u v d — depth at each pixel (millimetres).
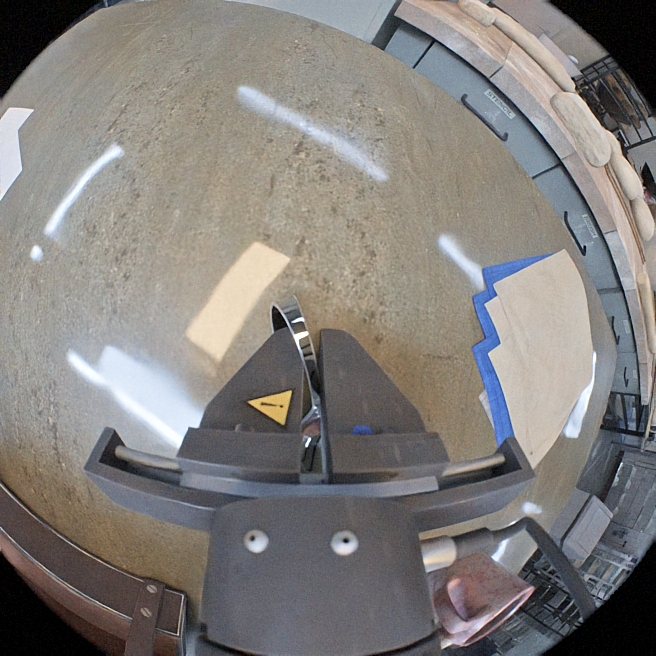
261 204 151
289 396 94
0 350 94
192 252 140
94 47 92
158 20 115
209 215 143
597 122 179
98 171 121
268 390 97
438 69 300
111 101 117
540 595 1046
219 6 135
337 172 163
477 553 173
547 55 242
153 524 125
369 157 170
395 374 169
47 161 103
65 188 113
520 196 215
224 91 144
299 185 157
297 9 260
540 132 271
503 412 188
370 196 168
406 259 173
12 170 86
